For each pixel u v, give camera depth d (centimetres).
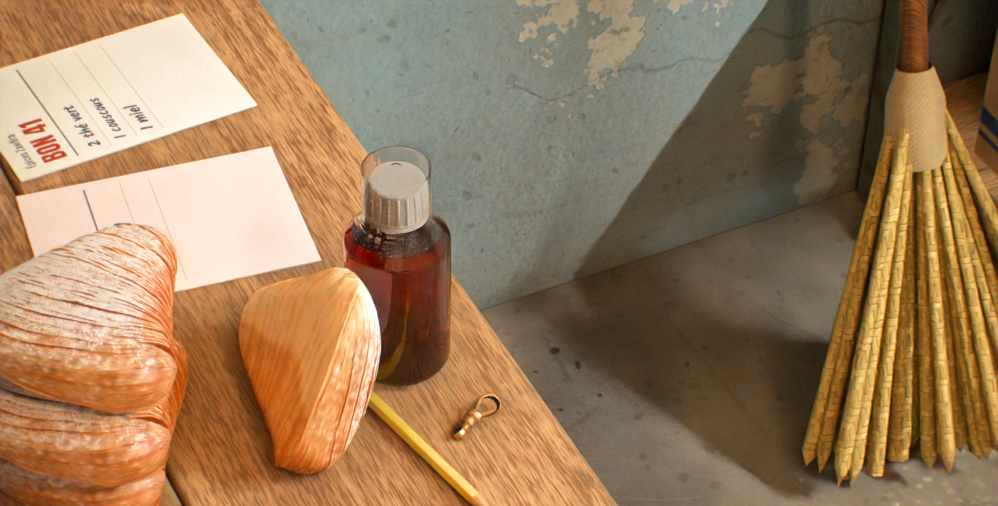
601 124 238.5
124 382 112.5
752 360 242.1
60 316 113.0
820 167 257.3
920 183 218.2
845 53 248.1
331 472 122.6
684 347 243.4
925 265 220.8
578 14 228.1
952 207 219.1
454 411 125.9
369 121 224.5
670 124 242.9
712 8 235.5
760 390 239.0
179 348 125.3
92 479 115.9
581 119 236.8
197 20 151.1
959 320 223.2
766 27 240.5
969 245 222.0
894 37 245.0
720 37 238.5
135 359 112.7
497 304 247.7
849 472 224.5
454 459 123.3
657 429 234.7
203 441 124.1
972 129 250.8
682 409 236.8
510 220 241.0
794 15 241.3
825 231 257.0
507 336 244.2
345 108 222.2
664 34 234.8
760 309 247.7
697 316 246.8
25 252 134.7
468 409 124.8
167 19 150.9
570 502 121.3
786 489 229.1
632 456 232.0
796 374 240.7
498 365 128.5
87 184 139.0
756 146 250.7
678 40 236.1
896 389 227.4
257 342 125.5
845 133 255.7
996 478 230.6
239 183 139.2
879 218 220.8
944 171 218.0
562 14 227.2
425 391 127.0
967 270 221.1
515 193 239.0
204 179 139.5
